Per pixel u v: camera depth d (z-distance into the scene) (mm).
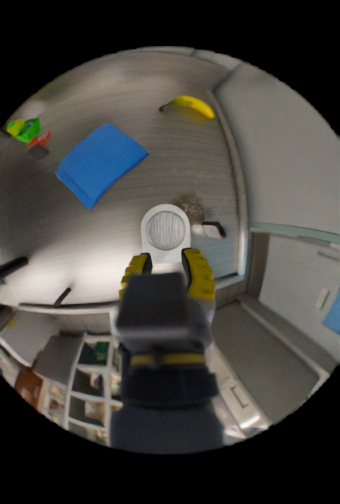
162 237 240
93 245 222
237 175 236
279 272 1011
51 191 170
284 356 482
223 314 1369
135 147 178
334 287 297
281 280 980
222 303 1520
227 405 452
